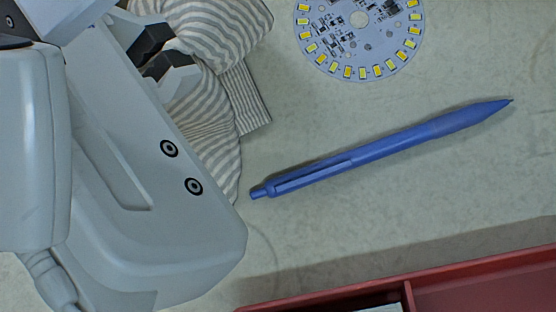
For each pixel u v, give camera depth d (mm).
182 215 512
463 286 674
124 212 494
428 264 681
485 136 698
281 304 646
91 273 485
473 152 696
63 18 461
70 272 481
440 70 706
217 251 511
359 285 648
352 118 700
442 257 682
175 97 594
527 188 691
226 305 675
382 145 686
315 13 713
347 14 713
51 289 472
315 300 652
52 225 430
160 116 538
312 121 699
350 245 683
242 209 687
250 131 698
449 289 674
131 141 520
